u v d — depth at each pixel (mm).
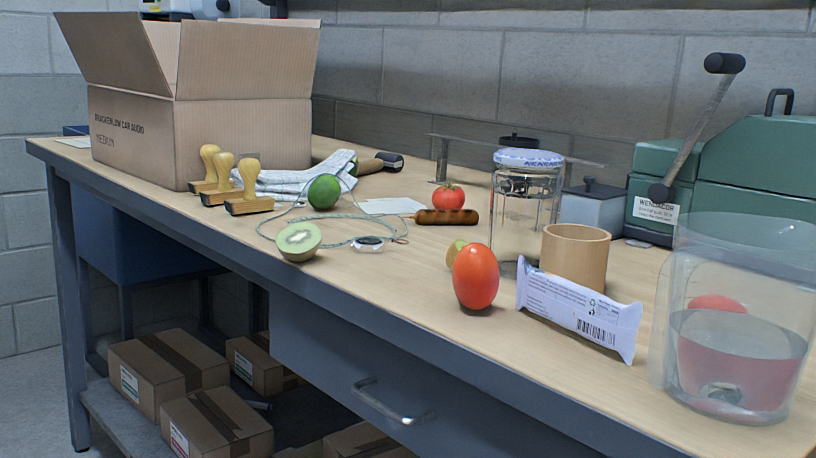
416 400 733
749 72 1121
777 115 921
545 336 674
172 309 2886
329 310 806
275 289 924
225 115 1237
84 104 2461
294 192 1199
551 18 1388
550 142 1434
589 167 1373
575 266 765
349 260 880
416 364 724
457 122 1624
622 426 526
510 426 635
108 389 1918
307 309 871
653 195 977
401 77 1747
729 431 517
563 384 577
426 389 718
